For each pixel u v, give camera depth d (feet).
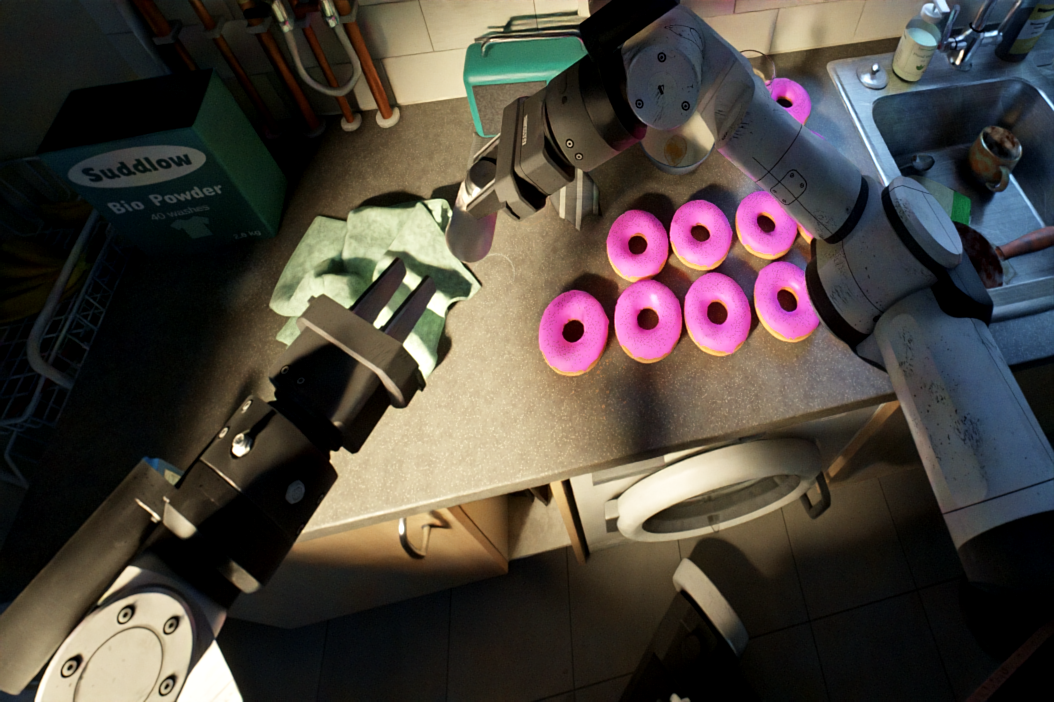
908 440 3.820
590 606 4.429
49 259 2.935
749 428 2.449
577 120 1.631
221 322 2.665
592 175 3.217
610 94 1.595
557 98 1.667
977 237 3.397
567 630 4.339
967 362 1.363
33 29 2.770
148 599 1.003
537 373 2.554
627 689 3.705
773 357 2.618
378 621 4.349
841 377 2.570
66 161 2.325
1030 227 3.706
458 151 3.301
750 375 2.567
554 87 1.697
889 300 1.551
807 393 2.525
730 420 2.451
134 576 1.061
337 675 4.161
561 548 4.650
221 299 2.733
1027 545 1.136
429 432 2.399
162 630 1.000
